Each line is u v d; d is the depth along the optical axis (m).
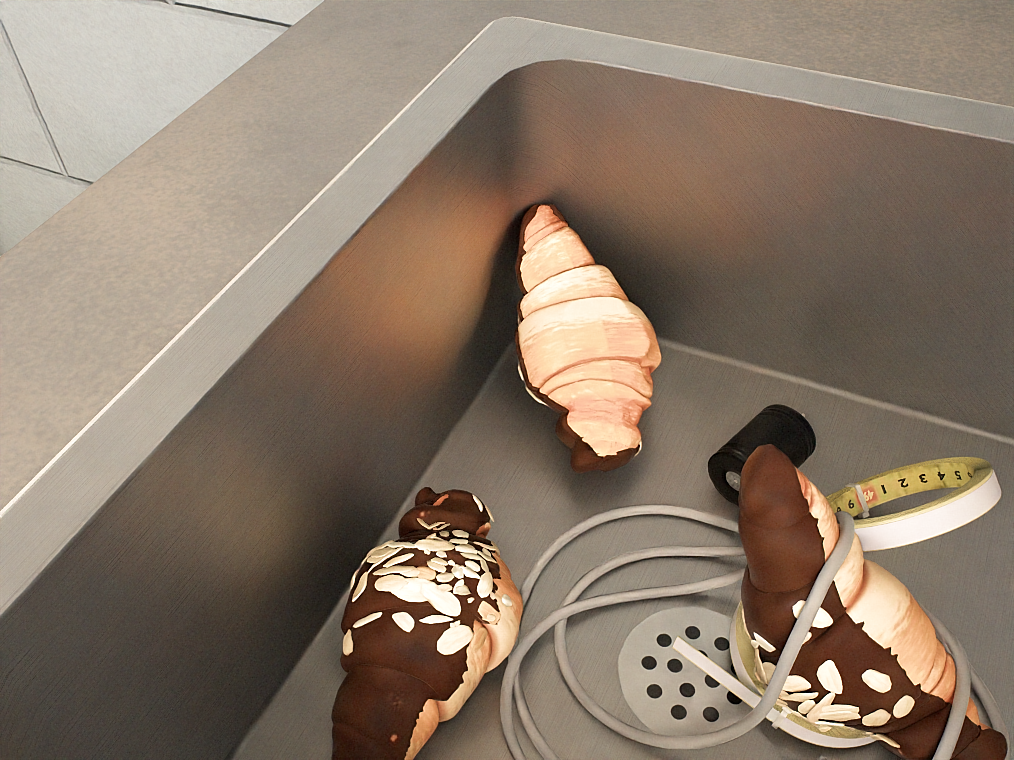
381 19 0.554
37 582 0.307
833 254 0.521
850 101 0.470
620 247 0.582
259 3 0.862
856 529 0.454
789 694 0.394
